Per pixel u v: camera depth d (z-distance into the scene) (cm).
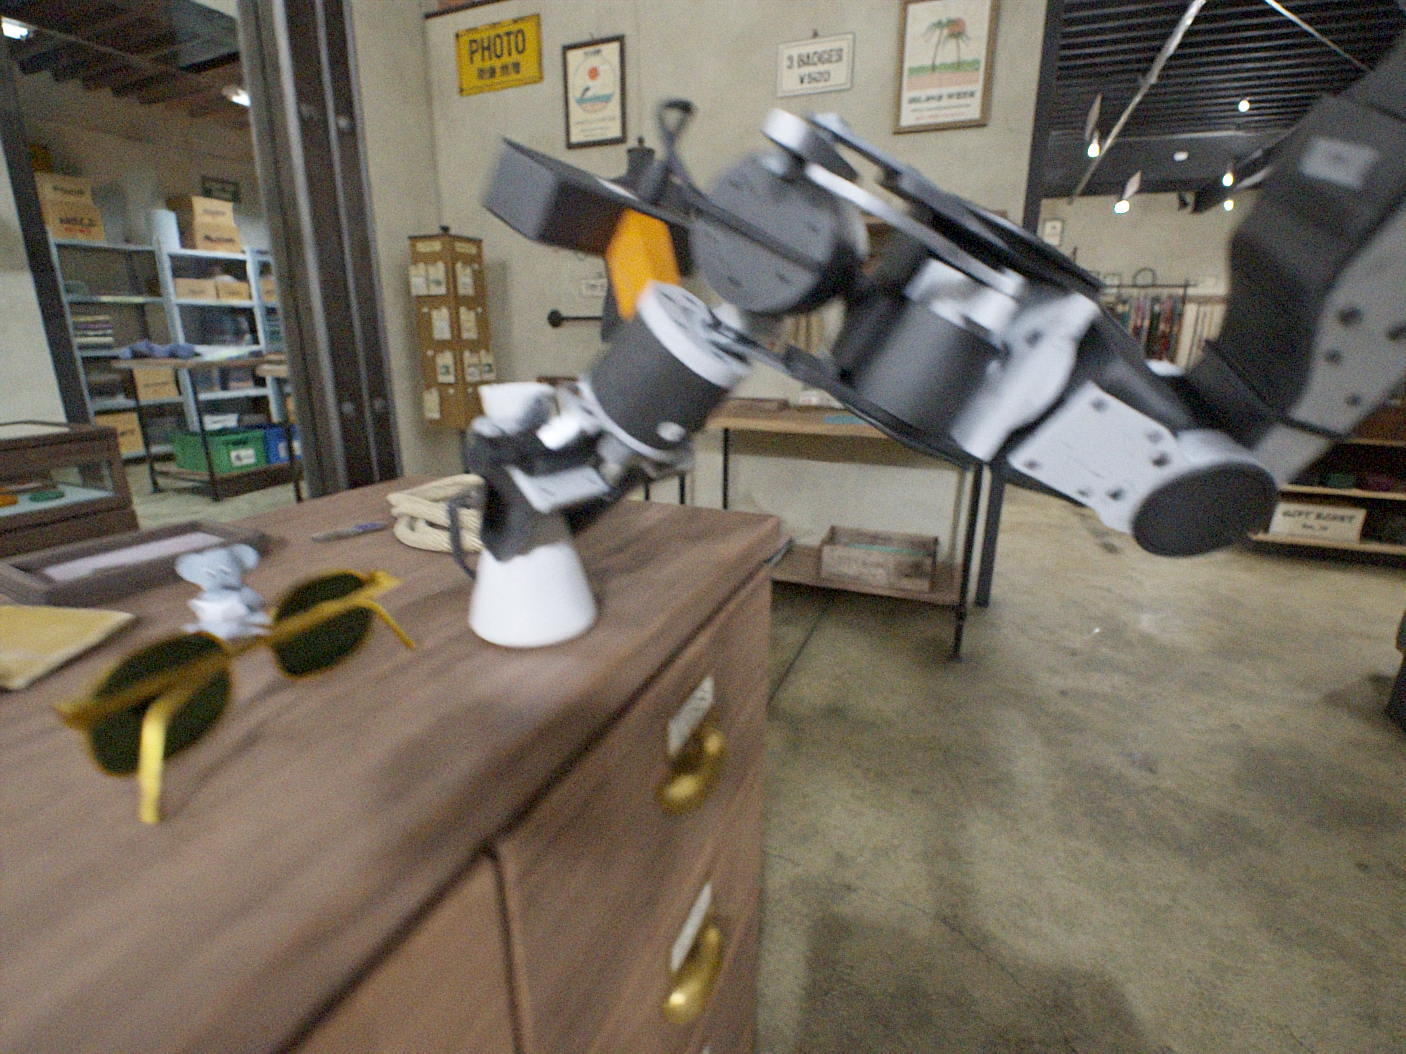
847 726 180.3
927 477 256.1
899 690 198.7
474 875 25.0
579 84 267.6
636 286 27.9
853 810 148.2
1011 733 177.0
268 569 45.1
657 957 43.7
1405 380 24.1
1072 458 27.2
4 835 20.7
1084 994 105.5
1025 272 27.8
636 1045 42.0
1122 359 24.6
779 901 124.0
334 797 22.9
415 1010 22.4
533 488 26.1
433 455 325.0
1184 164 709.8
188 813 22.0
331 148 63.6
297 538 52.0
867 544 252.5
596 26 259.6
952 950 113.7
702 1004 47.7
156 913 18.1
